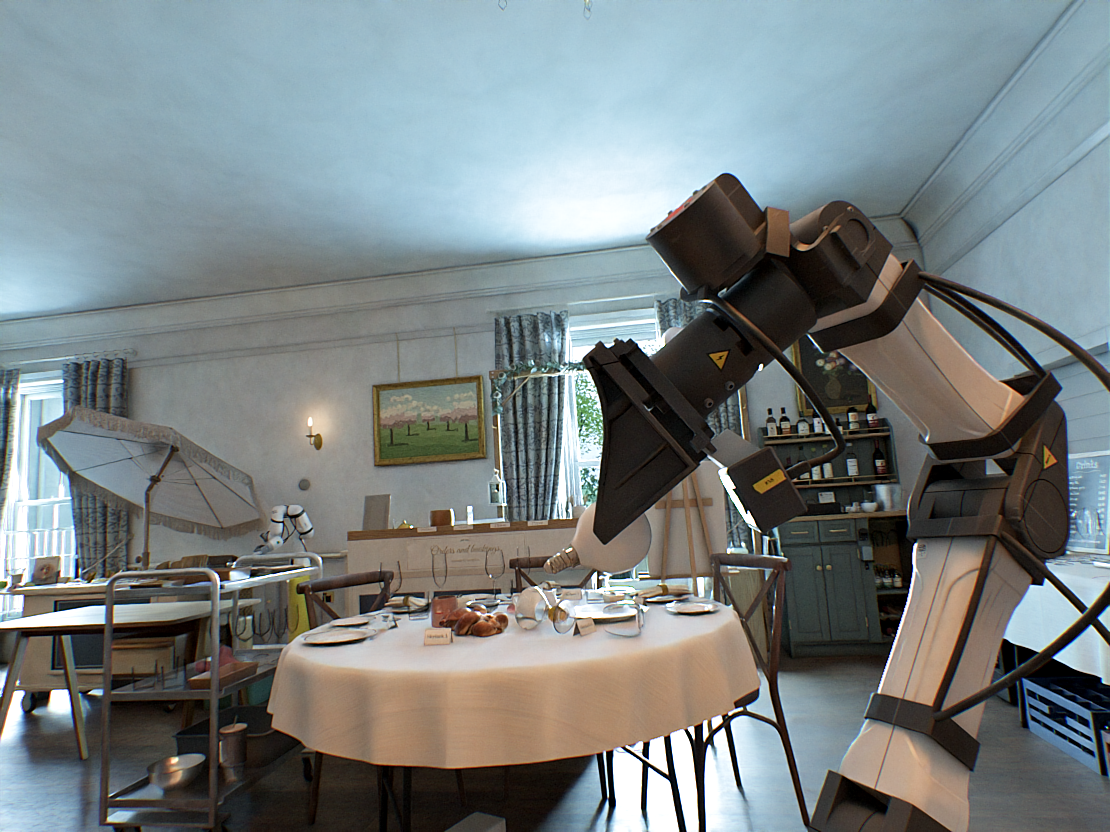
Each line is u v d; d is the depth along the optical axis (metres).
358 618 2.350
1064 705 2.703
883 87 3.529
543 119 3.627
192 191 4.164
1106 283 3.208
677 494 3.527
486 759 1.478
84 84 3.118
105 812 2.312
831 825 0.443
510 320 5.584
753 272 0.452
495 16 2.850
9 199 4.123
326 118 3.497
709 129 3.827
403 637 1.992
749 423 5.252
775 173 4.401
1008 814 2.253
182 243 4.908
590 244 5.404
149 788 2.450
